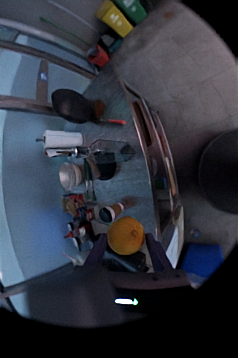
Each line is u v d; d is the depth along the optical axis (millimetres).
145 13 753
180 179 788
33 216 874
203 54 476
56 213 959
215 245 395
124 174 416
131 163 390
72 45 1520
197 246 506
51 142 540
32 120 3398
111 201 470
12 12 721
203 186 484
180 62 677
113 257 316
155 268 72
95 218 511
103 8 775
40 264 2607
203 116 608
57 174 3488
